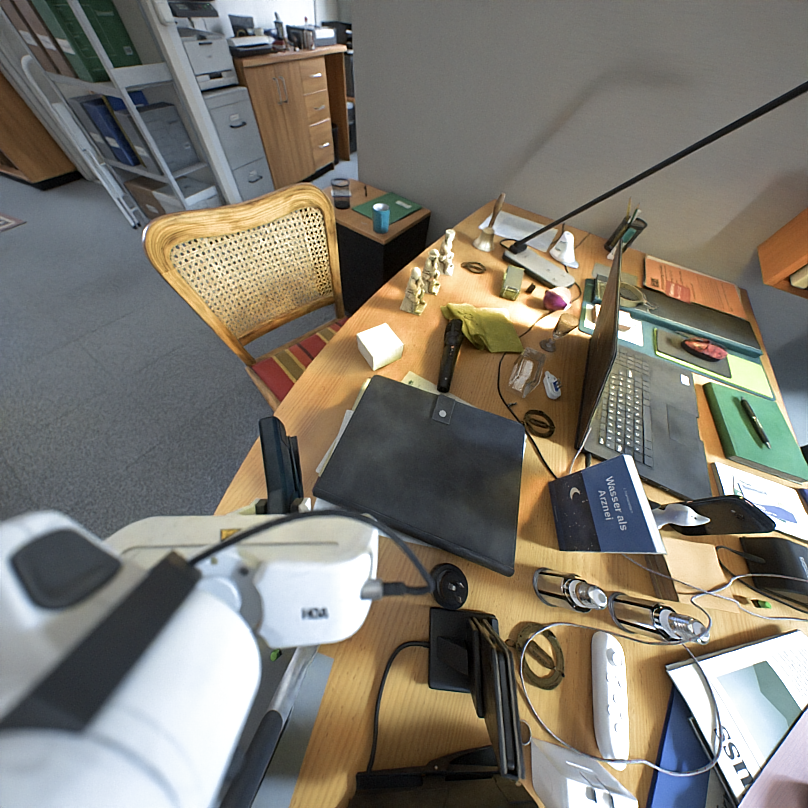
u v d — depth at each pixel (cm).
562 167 97.6
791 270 67.5
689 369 66.7
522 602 38.6
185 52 146.1
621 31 72.6
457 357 63.4
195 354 148.8
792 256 68.1
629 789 30.0
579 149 92.1
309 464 47.1
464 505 38.6
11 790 5.8
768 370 69.1
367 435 43.4
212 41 161.0
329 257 90.6
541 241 96.6
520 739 20.5
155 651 8.8
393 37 101.0
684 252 93.8
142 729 7.3
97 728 6.9
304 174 263.1
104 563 10.1
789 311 88.7
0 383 130.5
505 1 80.5
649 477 48.8
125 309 163.2
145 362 143.4
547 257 91.6
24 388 130.0
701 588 38.2
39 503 104.2
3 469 109.8
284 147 231.0
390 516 37.1
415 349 63.8
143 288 174.5
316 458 47.7
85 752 6.5
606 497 35.3
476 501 39.0
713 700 32.9
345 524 20.0
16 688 7.4
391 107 116.9
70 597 8.7
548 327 71.8
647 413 56.5
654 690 34.6
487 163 110.1
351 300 160.7
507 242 95.1
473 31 88.3
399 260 135.9
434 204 134.4
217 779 8.8
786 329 91.8
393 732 31.0
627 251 98.1
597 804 25.2
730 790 29.6
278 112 213.8
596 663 34.6
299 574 14.4
